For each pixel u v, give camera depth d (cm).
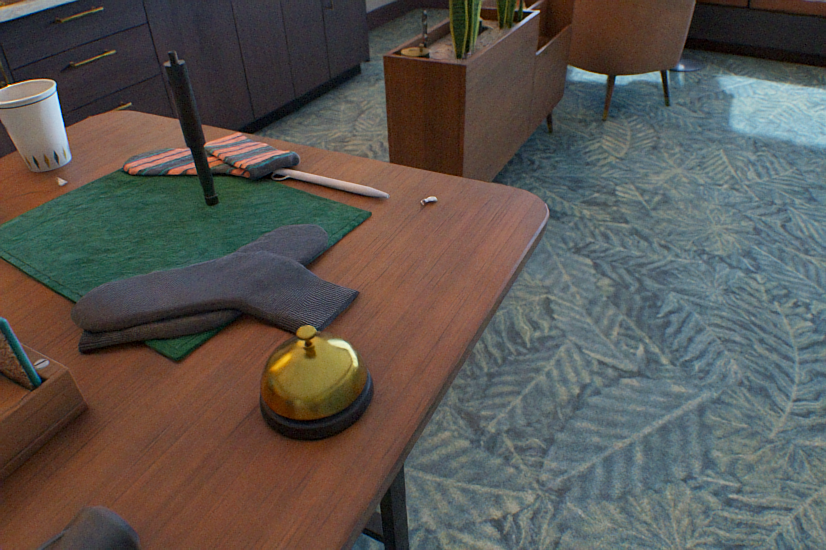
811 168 265.1
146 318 52.4
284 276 56.9
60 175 81.2
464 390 165.1
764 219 231.1
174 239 65.6
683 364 170.1
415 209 69.8
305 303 54.7
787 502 132.6
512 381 167.2
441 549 128.6
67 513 38.8
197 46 264.4
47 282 59.9
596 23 291.7
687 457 144.6
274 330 53.1
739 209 237.9
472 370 171.2
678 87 354.1
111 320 52.1
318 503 38.9
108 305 53.7
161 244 64.8
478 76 189.8
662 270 206.9
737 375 165.6
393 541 102.9
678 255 213.8
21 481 40.9
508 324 187.0
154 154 82.6
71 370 50.0
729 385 162.8
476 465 145.3
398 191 73.7
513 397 162.4
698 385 163.4
